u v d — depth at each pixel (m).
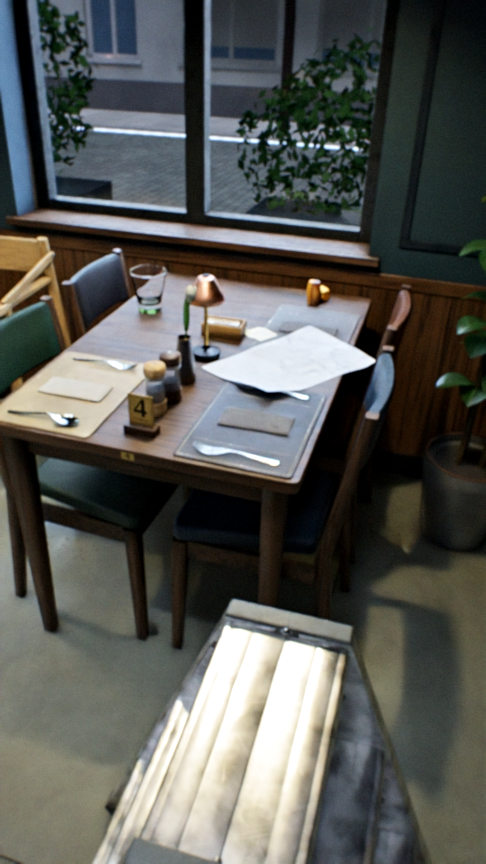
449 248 2.231
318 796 0.826
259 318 2.149
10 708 1.766
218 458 1.454
